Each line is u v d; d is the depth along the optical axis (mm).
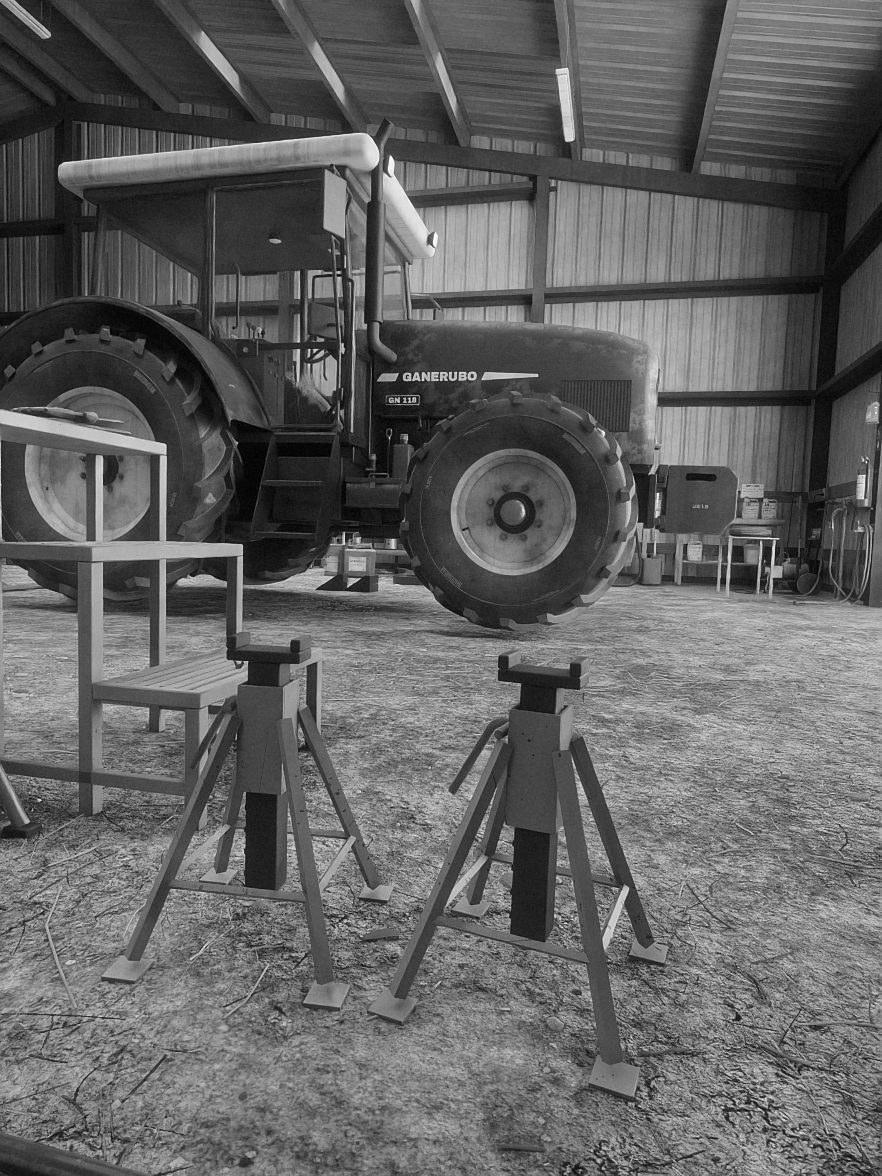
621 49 7684
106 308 4477
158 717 1928
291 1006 841
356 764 1721
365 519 4626
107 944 953
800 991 901
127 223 4963
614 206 9780
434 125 10114
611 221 9806
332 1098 707
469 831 851
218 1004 840
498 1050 780
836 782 1705
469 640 3803
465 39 8097
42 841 1252
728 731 2136
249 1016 822
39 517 4439
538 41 7867
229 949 951
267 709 946
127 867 1168
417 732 2015
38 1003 832
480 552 3945
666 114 8652
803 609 6317
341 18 8219
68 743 1811
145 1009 828
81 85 11206
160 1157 635
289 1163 633
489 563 3925
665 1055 781
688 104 8392
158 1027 799
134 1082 719
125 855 1210
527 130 9713
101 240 4758
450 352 4488
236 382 4310
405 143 10177
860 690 2814
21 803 1417
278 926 1009
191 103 11120
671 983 909
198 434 4144
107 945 951
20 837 1265
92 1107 687
